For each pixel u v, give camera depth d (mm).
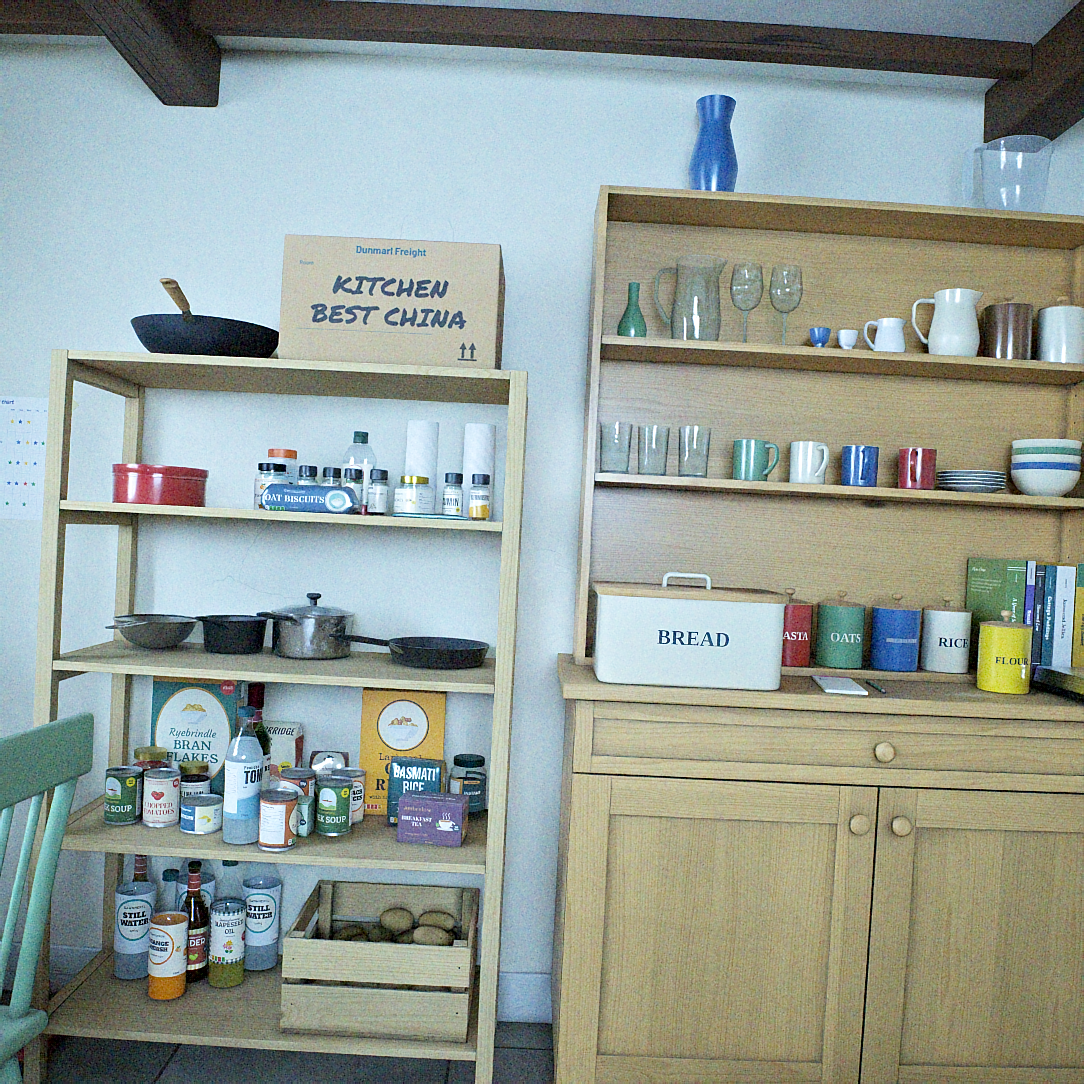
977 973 1900
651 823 1896
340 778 2131
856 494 2135
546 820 2347
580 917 1888
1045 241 2273
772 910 1898
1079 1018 1902
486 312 1961
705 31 2097
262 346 2082
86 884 2341
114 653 2068
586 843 1888
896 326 2203
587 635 2319
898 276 2322
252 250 2342
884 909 1891
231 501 2342
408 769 2143
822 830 1898
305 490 2066
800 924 1898
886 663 2149
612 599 1882
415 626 2345
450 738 2346
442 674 2025
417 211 2344
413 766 2146
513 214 2345
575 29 2095
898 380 2323
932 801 1891
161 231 2340
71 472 2340
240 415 2342
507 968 2347
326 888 2258
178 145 2340
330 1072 2071
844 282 2322
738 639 1882
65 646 2340
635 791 1888
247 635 2160
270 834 1941
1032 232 2216
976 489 2179
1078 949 1901
